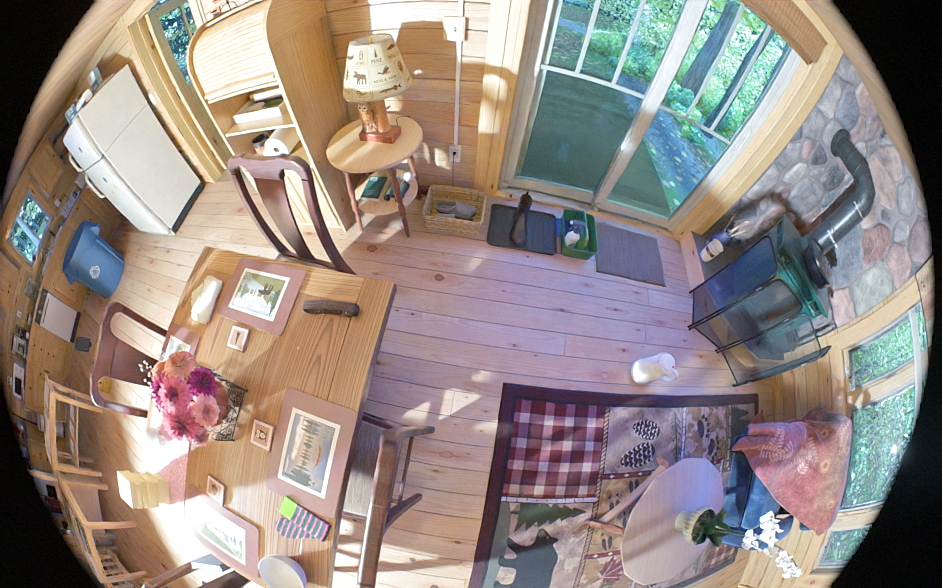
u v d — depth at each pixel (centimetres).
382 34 85.9
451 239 182.6
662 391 145.7
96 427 88.8
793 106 57.4
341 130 134.2
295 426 65.4
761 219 139.0
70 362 101.5
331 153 125.7
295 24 69.6
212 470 55.6
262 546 47.8
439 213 190.1
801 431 75.0
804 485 55.5
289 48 75.2
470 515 117.5
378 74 89.4
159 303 151.9
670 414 138.5
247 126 105.4
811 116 51.6
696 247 174.0
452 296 166.5
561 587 95.4
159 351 136.3
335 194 157.0
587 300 169.1
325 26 87.7
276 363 72.7
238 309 78.0
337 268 119.9
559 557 105.0
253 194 197.7
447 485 124.1
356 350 76.0
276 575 42.5
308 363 73.5
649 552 73.3
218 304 78.7
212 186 204.4
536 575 100.3
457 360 151.5
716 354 155.7
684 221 181.5
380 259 174.7
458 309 163.4
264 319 77.4
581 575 98.3
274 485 57.3
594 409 141.0
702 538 59.0
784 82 53.3
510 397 143.3
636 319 165.1
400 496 99.6
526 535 111.8
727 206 145.4
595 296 170.5
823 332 94.5
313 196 83.6
